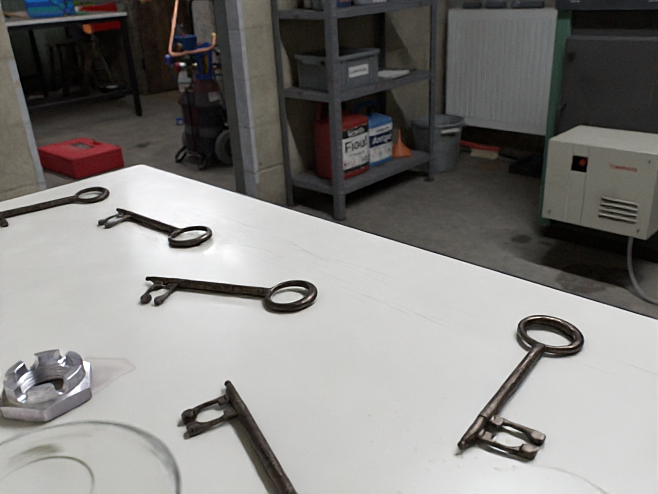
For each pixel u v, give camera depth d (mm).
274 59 2736
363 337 406
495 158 3514
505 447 303
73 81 6982
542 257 2335
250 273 501
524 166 3341
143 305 461
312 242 551
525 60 3177
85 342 419
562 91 2198
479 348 387
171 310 452
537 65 3143
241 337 414
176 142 4249
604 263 2264
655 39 1951
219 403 346
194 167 3675
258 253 535
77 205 675
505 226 2622
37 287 498
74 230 608
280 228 584
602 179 1955
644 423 319
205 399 356
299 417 337
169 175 759
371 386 358
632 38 1995
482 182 3151
